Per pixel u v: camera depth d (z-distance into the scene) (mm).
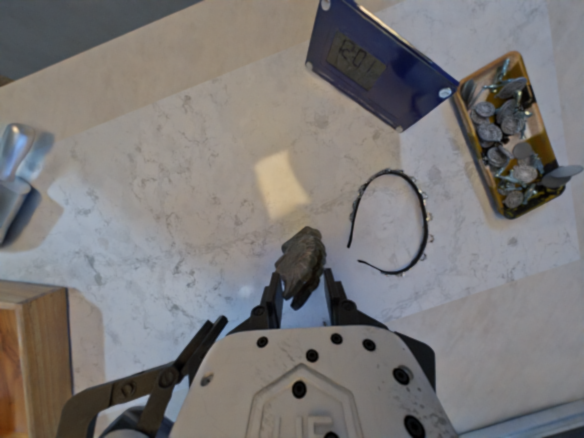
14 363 303
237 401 67
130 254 288
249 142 264
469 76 237
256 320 119
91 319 304
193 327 307
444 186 276
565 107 261
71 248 286
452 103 259
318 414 61
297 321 307
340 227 284
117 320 304
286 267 185
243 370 77
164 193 274
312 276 162
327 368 73
